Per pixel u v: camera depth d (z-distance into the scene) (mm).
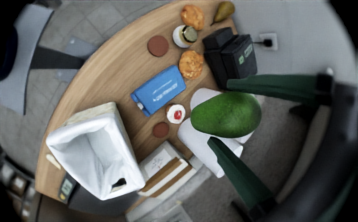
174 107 334
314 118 221
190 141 364
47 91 540
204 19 280
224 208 324
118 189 229
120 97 269
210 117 118
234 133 108
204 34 318
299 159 229
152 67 284
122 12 662
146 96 280
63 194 197
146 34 233
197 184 465
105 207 306
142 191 297
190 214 374
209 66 388
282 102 428
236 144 277
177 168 334
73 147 159
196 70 338
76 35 530
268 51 356
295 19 133
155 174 318
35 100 460
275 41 279
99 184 210
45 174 165
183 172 364
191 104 405
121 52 222
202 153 313
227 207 320
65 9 307
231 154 95
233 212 292
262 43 331
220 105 112
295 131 313
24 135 394
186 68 313
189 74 343
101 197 191
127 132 319
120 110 282
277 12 172
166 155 355
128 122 309
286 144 319
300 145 267
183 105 396
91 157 217
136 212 483
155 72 294
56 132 104
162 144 402
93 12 508
